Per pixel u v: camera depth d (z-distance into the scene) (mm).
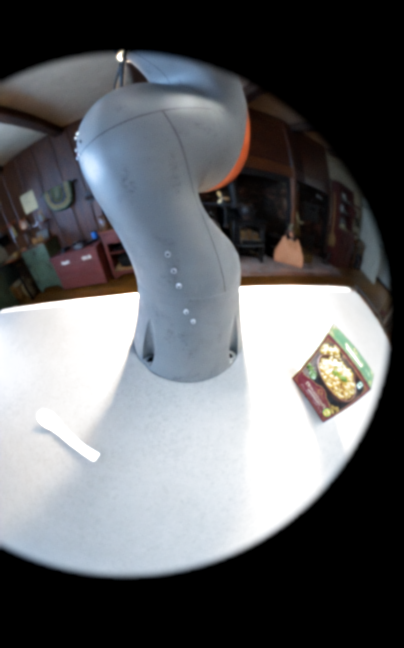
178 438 193
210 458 152
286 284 1415
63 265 2218
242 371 240
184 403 235
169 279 181
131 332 390
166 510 102
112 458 188
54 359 379
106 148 88
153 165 94
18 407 284
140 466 170
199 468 145
